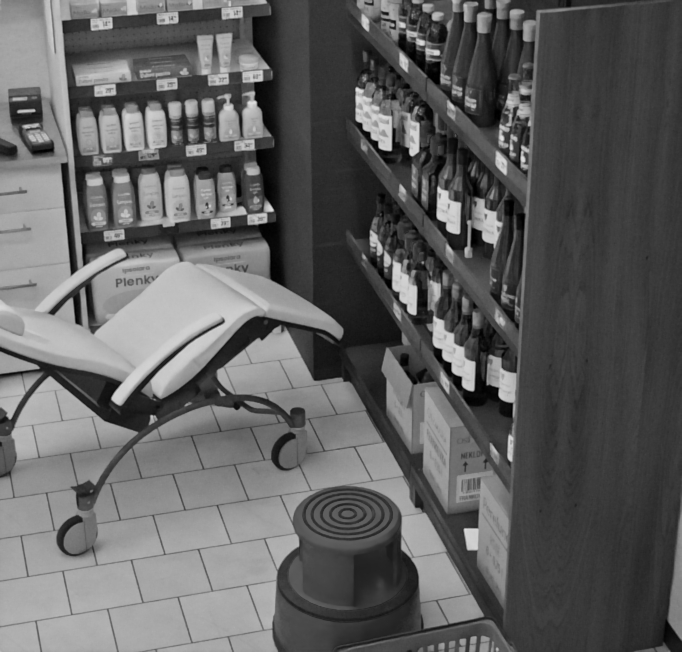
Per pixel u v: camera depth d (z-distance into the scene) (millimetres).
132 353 5153
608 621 4471
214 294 5186
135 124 5732
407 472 5153
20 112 5832
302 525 4389
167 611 4723
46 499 5241
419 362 5367
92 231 5881
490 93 4253
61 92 5571
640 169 3826
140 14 5530
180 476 5356
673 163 3842
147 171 5884
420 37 4619
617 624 4485
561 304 3943
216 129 5974
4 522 5128
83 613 4717
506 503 4416
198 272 5326
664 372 4123
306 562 4394
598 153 3775
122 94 6076
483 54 4217
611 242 3899
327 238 5648
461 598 4769
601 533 4316
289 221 5950
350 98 5427
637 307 4007
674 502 4334
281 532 5071
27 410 5739
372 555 4607
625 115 3747
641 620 4502
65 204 6032
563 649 4474
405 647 4253
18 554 4976
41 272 5761
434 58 4553
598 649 4510
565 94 3681
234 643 4592
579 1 4435
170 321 5177
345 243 5676
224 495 5256
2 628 4658
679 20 3671
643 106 3749
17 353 4633
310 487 5294
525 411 4063
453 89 4370
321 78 5366
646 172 3834
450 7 5257
